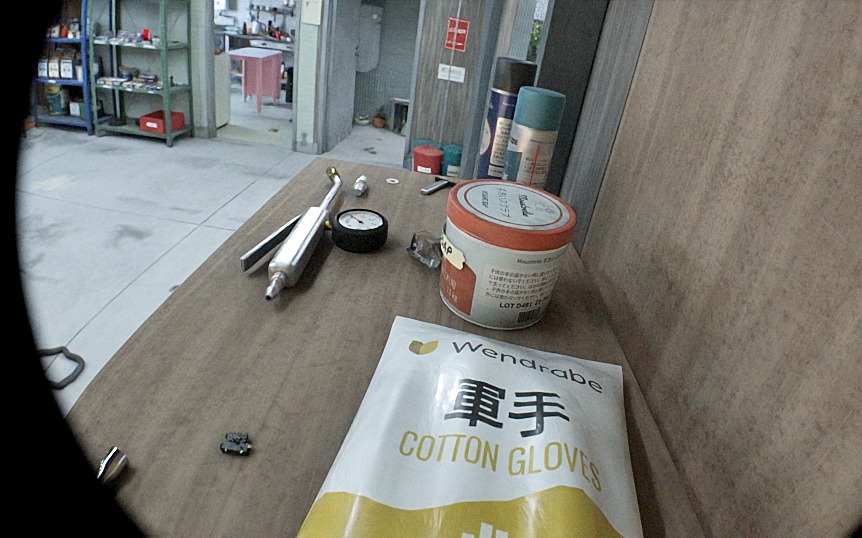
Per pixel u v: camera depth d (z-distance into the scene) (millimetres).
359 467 202
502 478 206
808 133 279
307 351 336
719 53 399
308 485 237
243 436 250
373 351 352
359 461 205
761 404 283
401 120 5899
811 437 235
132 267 2190
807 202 273
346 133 5126
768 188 313
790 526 230
